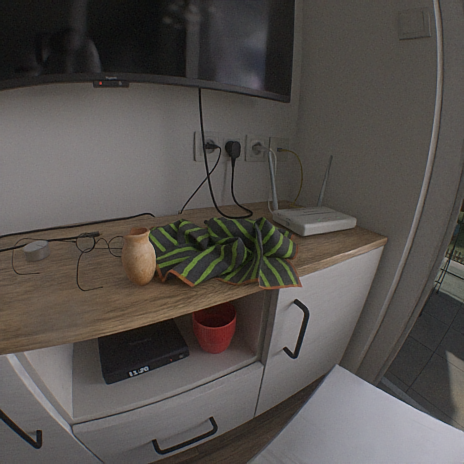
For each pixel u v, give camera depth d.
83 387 0.329
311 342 0.495
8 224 0.424
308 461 0.088
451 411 0.530
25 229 0.451
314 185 0.721
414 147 0.429
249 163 0.703
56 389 0.258
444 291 1.273
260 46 0.466
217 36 0.414
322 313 0.466
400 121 0.443
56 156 0.440
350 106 0.550
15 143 0.380
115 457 0.322
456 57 0.308
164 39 0.370
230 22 0.412
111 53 0.336
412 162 0.441
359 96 0.519
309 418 0.113
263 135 0.691
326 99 0.612
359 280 0.506
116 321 0.231
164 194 0.606
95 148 0.480
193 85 0.436
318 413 0.116
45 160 0.430
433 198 0.447
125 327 0.240
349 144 0.580
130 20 0.324
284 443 0.099
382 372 0.660
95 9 0.284
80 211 0.510
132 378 0.367
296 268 0.357
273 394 0.512
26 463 0.219
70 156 0.457
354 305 0.548
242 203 0.743
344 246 0.445
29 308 0.223
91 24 0.294
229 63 0.451
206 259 0.323
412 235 0.492
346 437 0.099
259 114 0.658
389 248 0.526
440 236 0.446
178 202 0.634
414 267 0.511
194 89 0.541
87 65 0.324
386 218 0.523
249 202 0.756
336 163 0.631
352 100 0.540
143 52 0.363
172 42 0.379
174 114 0.542
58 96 0.395
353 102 0.539
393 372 0.760
